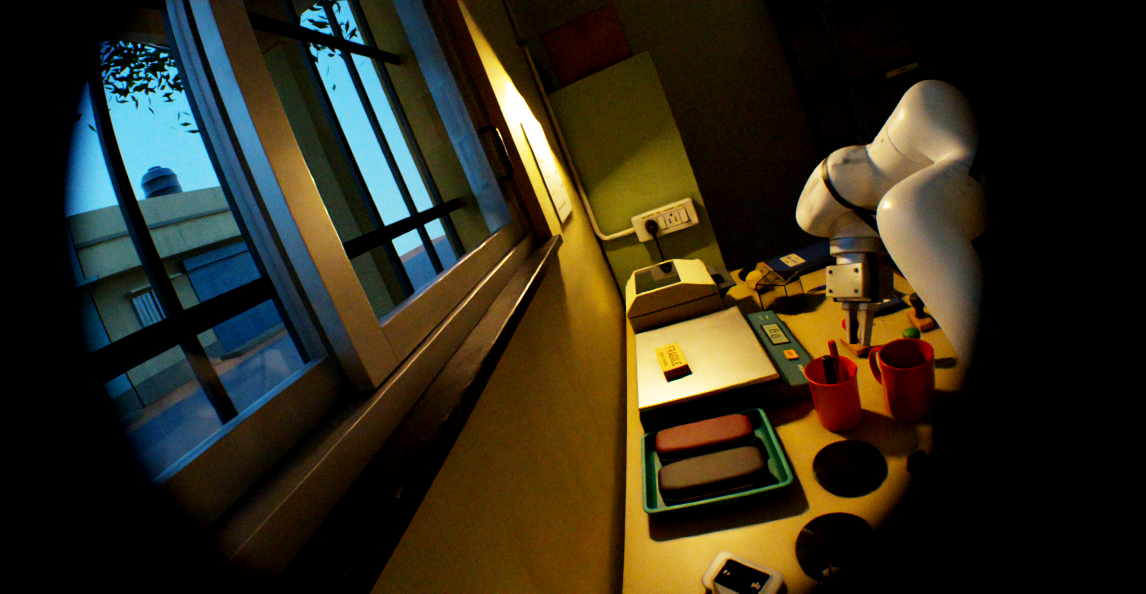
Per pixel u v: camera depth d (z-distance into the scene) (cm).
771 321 87.4
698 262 111.2
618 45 131.6
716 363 76.0
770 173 197.2
